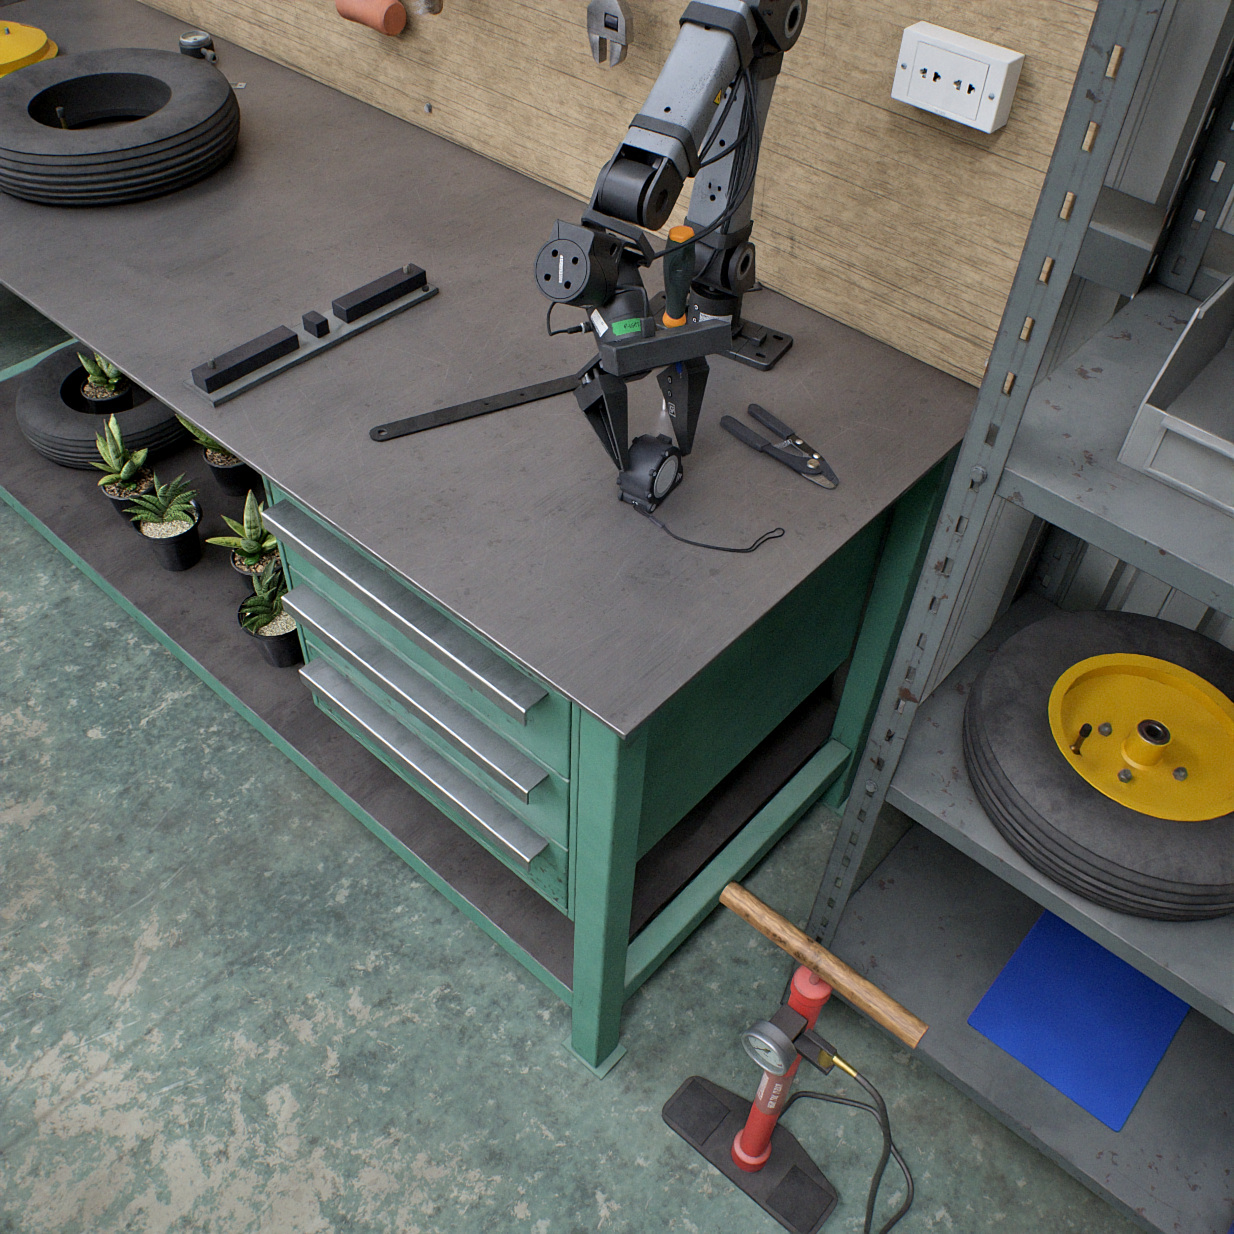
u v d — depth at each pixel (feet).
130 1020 5.507
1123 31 2.340
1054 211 2.652
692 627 3.591
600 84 4.977
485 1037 5.531
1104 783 4.046
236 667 6.309
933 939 5.430
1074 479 3.119
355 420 4.236
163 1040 5.448
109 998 5.578
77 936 5.793
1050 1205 5.082
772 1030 3.914
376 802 5.748
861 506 4.014
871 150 4.277
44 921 5.841
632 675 3.449
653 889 5.475
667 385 3.876
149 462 7.461
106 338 4.543
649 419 4.304
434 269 4.977
